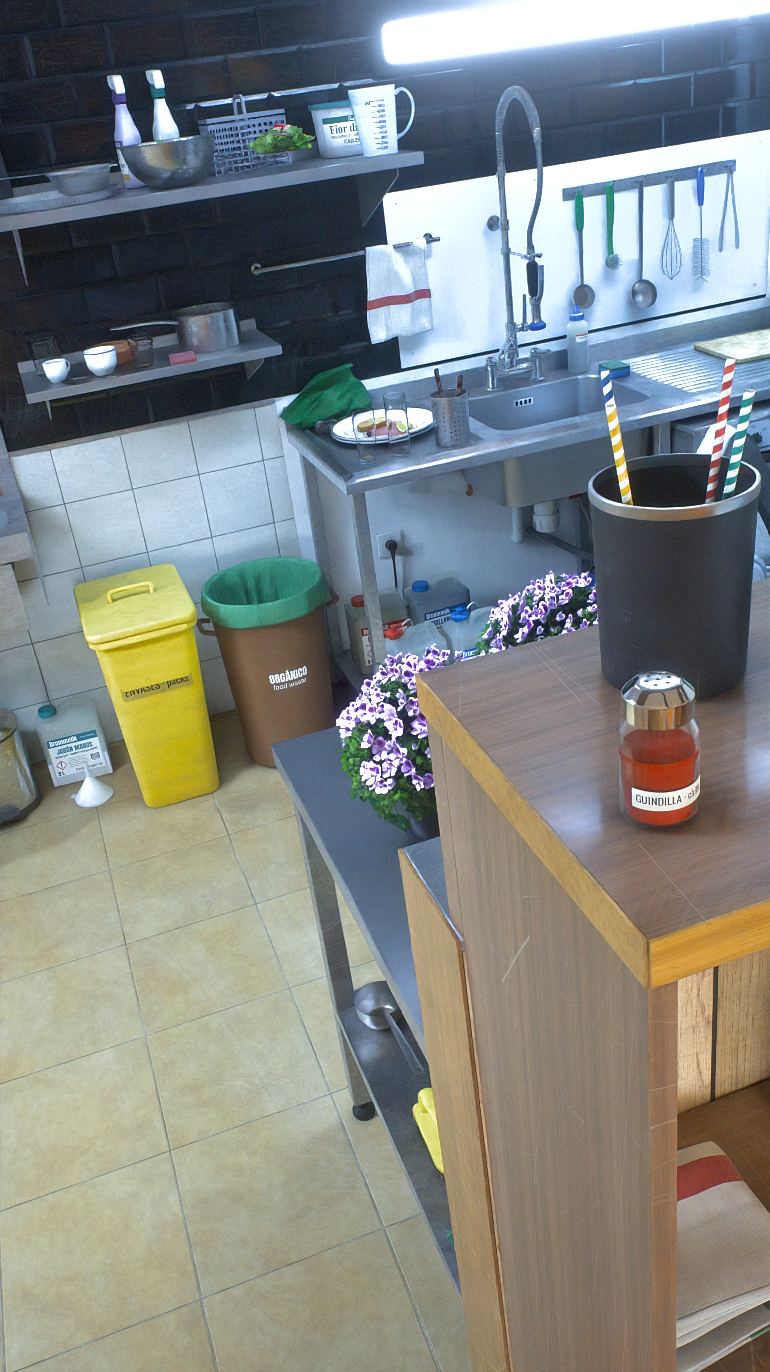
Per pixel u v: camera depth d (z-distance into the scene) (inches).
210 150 108.42
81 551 134.22
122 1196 84.96
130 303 124.37
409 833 63.27
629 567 27.63
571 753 27.56
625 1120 25.58
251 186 108.62
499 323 138.92
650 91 133.02
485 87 126.83
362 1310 74.81
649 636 28.26
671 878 23.04
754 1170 40.31
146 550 136.75
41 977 107.76
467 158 129.46
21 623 119.48
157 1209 83.58
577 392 140.59
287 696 129.76
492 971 33.17
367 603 123.83
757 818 24.42
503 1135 37.23
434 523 147.71
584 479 128.90
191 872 119.45
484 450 119.45
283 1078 93.12
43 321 122.27
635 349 145.96
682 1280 36.12
